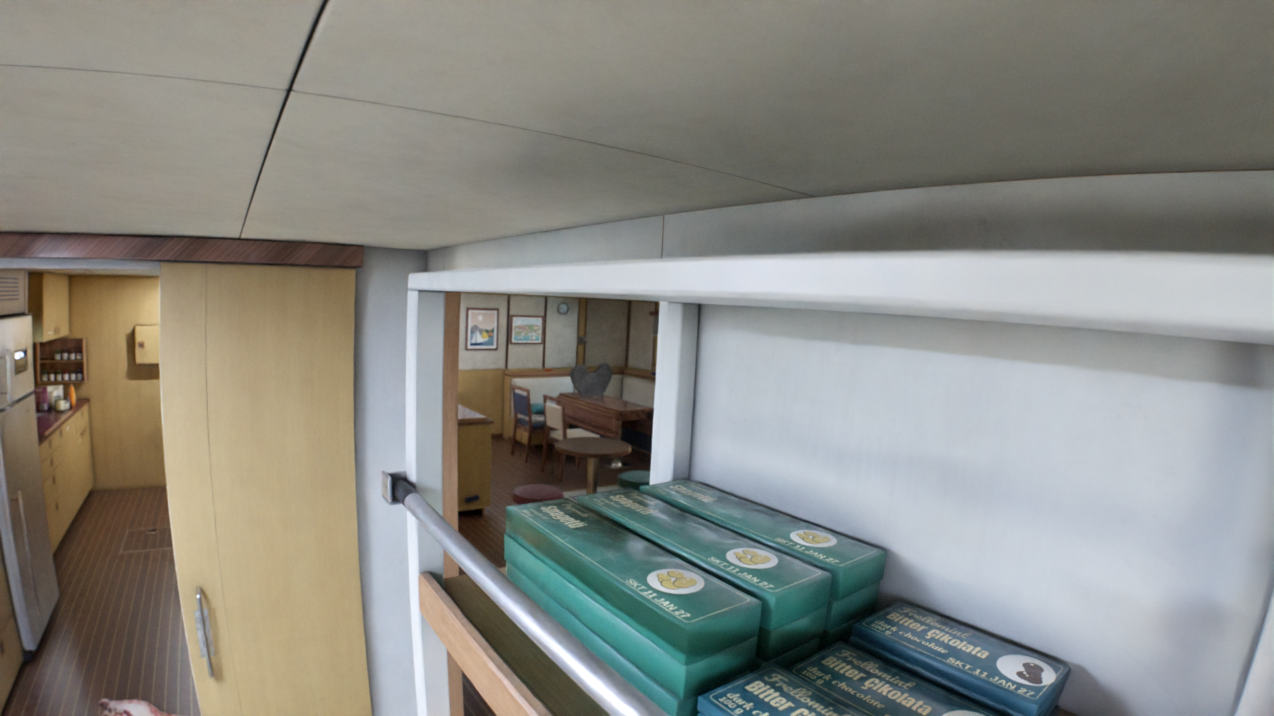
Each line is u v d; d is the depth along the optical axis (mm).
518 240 1206
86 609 2951
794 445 665
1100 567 409
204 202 777
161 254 1240
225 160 522
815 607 491
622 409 6992
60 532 3597
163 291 1263
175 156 493
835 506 621
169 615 3094
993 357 485
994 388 485
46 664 2370
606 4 237
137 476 5082
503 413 8465
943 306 170
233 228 1125
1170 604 363
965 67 263
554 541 553
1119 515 399
